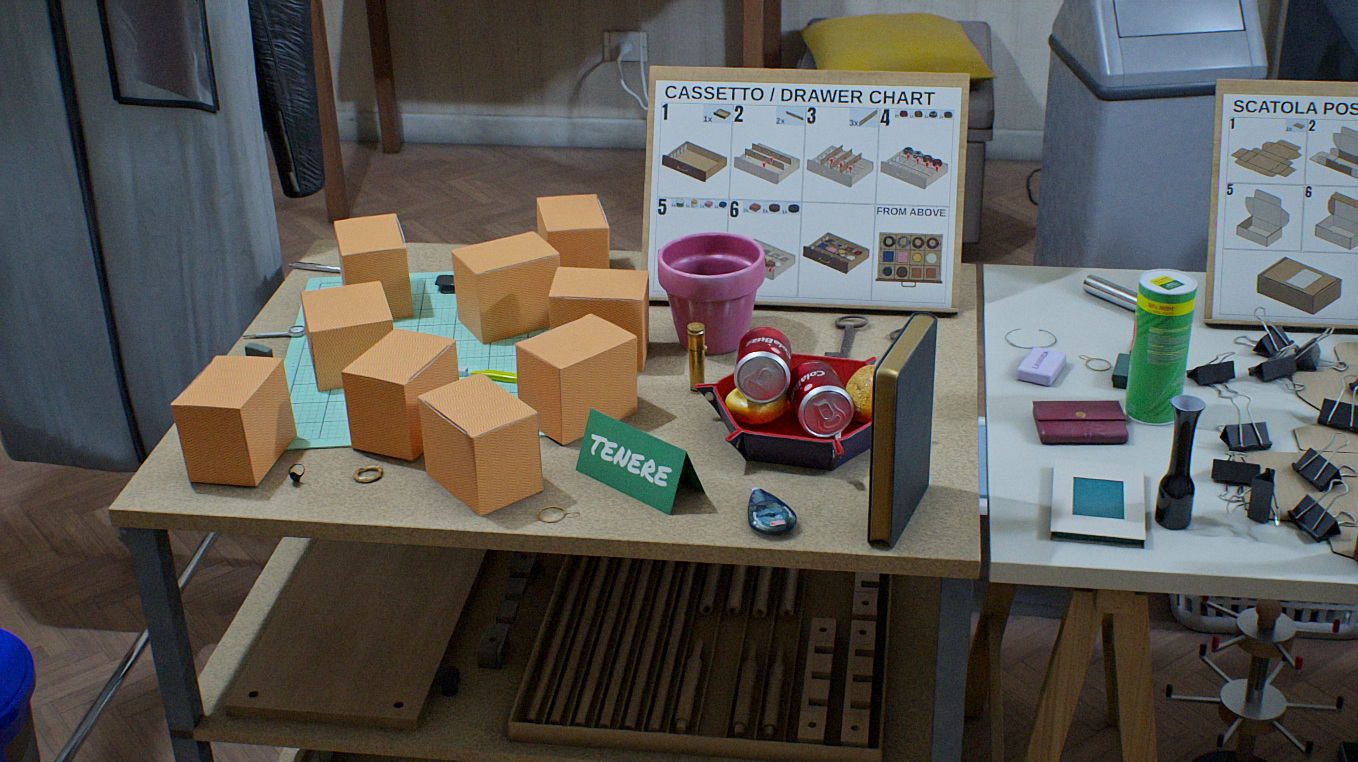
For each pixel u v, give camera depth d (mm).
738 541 1916
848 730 2103
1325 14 4060
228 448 2013
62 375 2760
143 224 2593
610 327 2139
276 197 4735
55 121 2526
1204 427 2103
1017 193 4635
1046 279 2469
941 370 2244
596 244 2415
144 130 2519
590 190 4725
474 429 1934
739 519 1954
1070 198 3767
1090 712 2794
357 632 2320
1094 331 2327
